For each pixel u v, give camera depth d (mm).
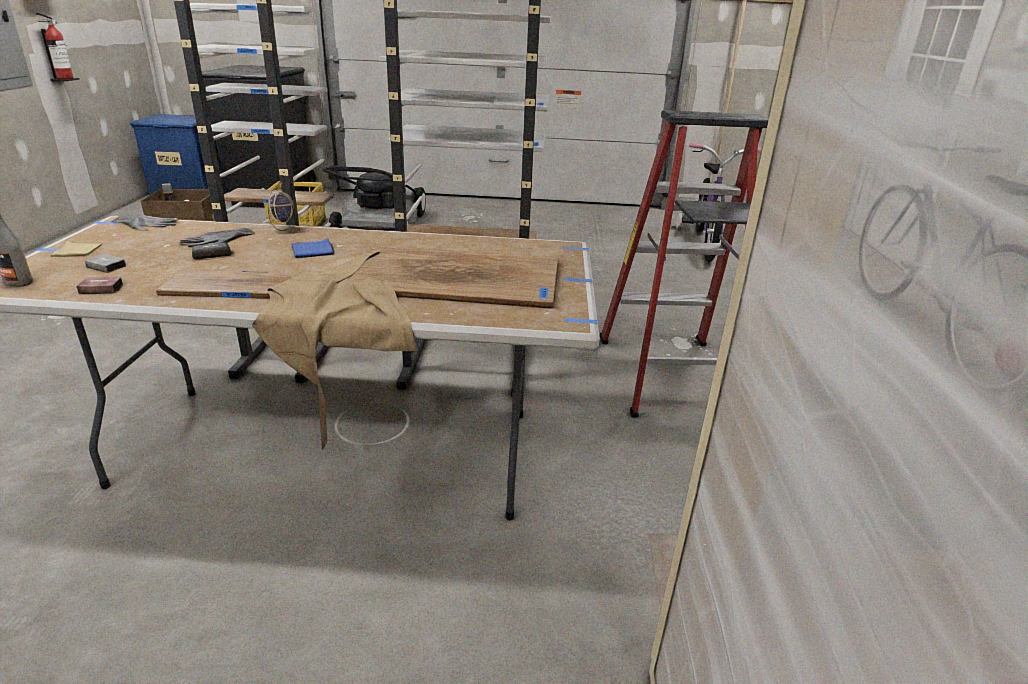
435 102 2339
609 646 1662
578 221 4957
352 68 5003
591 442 2445
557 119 5099
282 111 2334
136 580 1783
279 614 1707
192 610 1705
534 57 2182
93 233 2178
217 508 2050
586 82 4951
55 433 2356
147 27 4997
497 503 2126
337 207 5043
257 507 2062
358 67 4997
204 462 2248
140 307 1684
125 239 2136
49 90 4058
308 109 5235
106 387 2645
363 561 1882
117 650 1588
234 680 1534
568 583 1841
